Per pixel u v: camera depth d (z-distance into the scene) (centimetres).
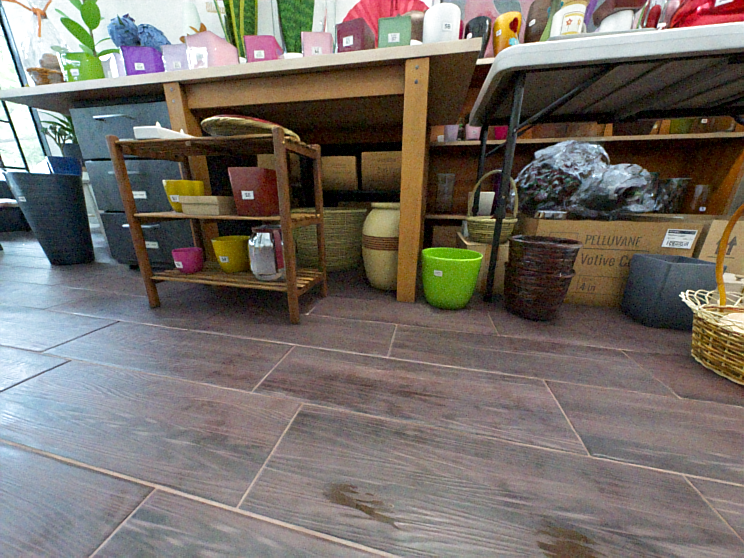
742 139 113.5
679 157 138.6
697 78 74.5
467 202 167.3
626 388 49.4
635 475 33.7
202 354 58.5
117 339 64.1
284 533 27.5
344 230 117.4
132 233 75.7
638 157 142.3
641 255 76.5
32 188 118.6
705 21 61.2
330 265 121.9
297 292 72.1
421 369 54.2
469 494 31.3
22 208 121.4
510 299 80.7
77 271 120.9
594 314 81.5
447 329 71.3
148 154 77.4
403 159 76.8
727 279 70.6
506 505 30.2
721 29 57.1
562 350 61.7
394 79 73.4
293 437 38.5
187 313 78.8
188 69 82.5
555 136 147.6
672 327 72.4
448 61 70.7
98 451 36.0
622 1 62.2
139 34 133.5
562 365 56.1
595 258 84.2
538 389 48.9
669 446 37.8
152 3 176.4
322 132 141.2
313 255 120.2
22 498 30.4
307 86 78.8
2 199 218.4
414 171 77.1
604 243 82.5
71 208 129.3
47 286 100.6
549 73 76.3
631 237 80.4
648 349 62.6
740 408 44.9
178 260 80.8
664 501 30.8
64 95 98.1
